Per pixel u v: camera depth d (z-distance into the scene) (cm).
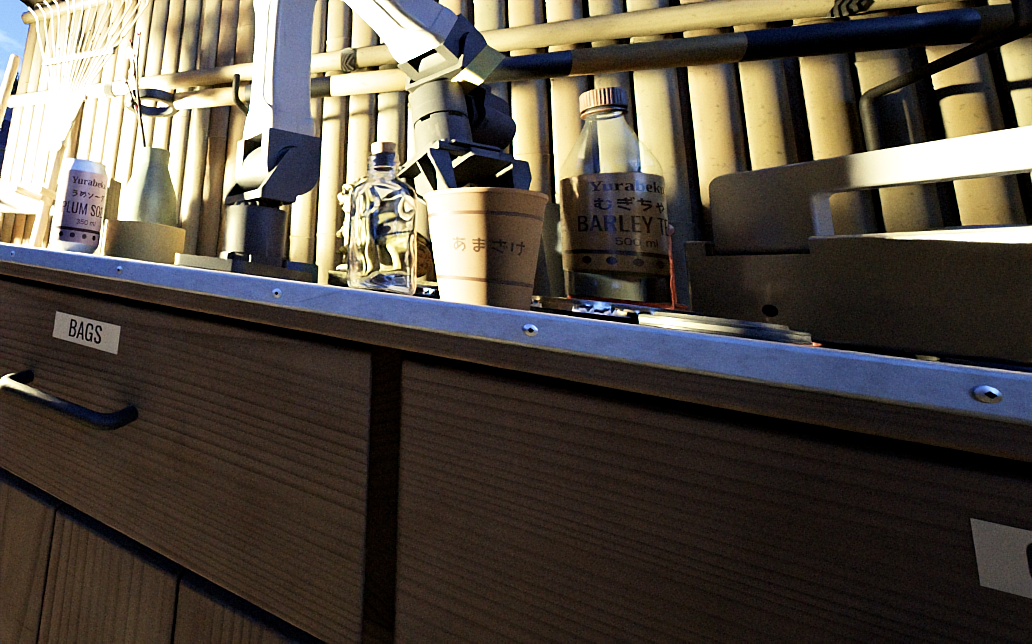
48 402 32.0
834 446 16.6
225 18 97.8
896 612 15.1
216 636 26.4
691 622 17.4
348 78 66.9
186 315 32.3
